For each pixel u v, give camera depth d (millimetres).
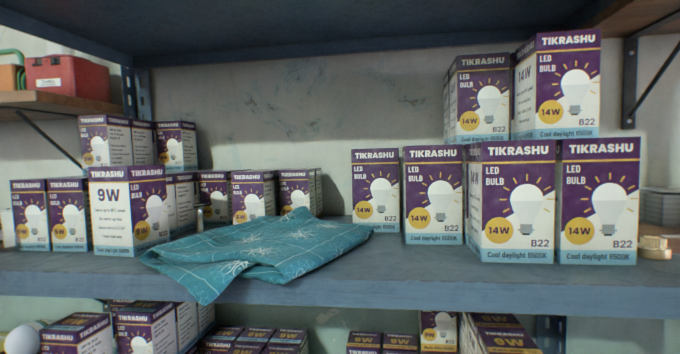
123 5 534
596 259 373
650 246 387
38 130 701
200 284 341
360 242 474
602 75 667
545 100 440
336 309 781
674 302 310
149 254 418
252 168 783
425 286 341
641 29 609
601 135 676
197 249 432
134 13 564
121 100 817
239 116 778
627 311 316
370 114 736
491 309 333
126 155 640
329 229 475
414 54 714
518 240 384
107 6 536
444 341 653
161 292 383
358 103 738
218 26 627
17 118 807
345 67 736
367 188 560
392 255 429
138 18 583
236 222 577
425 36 694
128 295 389
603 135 675
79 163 790
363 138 742
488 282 332
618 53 660
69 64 690
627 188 363
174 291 380
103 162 604
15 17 545
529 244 382
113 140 611
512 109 522
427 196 472
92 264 426
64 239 492
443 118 716
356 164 560
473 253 428
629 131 668
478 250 405
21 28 554
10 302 907
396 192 554
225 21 605
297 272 346
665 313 311
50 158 856
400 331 764
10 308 908
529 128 461
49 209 498
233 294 371
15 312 907
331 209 765
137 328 587
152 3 530
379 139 738
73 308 881
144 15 572
